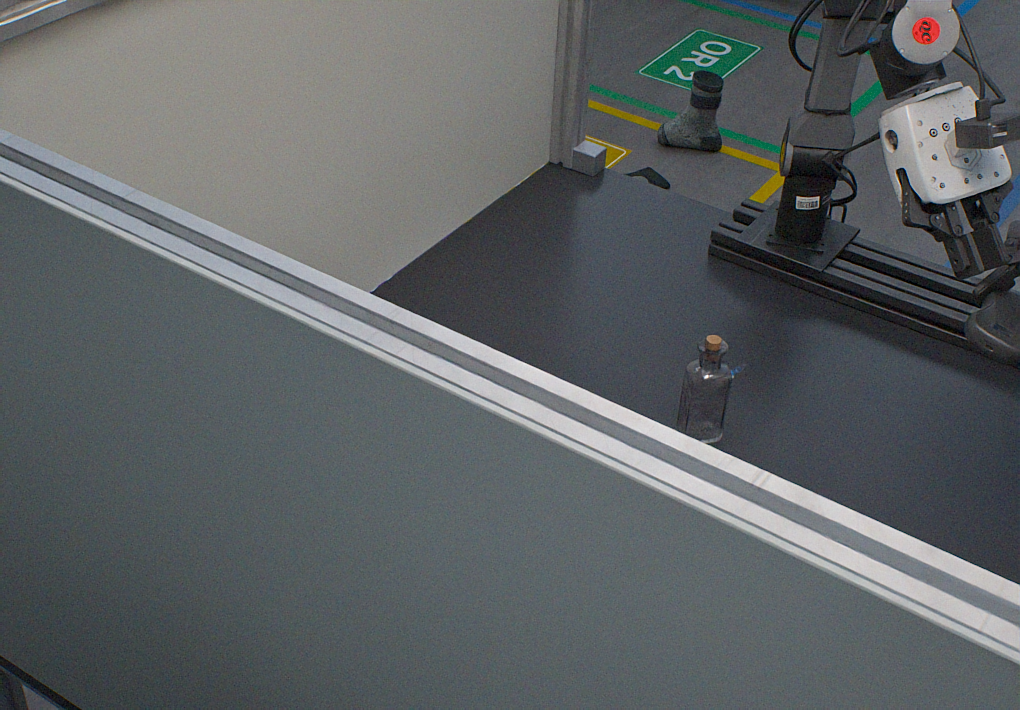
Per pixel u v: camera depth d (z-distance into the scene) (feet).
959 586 2.061
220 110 4.628
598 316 5.780
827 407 5.354
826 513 2.156
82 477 3.342
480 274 5.999
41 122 4.014
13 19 3.645
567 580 2.442
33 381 3.230
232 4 4.488
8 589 3.963
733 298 5.922
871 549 2.123
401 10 5.281
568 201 6.515
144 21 4.198
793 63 14.188
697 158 12.561
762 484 2.203
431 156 5.863
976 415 5.351
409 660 2.899
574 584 2.436
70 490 3.416
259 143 4.864
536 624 2.566
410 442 2.504
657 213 6.457
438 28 5.540
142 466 3.142
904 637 2.039
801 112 5.659
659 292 5.938
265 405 2.720
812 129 5.658
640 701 2.498
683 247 6.230
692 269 6.090
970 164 4.135
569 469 2.283
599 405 2.345
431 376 2.392
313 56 4.935
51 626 3.924
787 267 6.009
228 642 3.346
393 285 5.907
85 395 3.123
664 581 2.289
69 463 3.343
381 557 2.759
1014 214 11.943
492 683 2.757
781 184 12.232
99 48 4.090
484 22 5.816
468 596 2.650
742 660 2.276
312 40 4.897
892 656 2.073
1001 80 13.987
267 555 3.022
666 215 6.445
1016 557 4.753
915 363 5.600
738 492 2.225
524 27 6.113
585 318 5.766
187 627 3.433
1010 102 13.609
